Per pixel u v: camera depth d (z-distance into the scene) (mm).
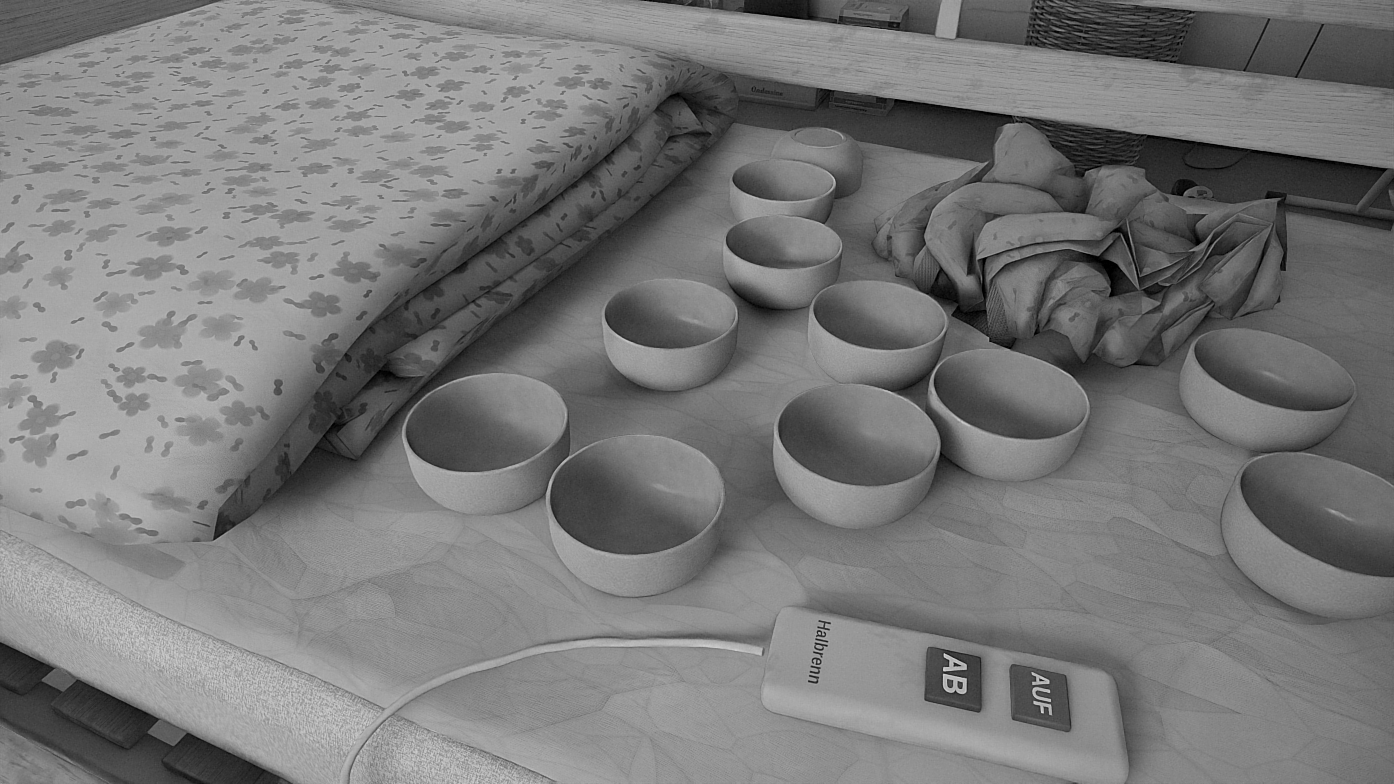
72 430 498
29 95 834
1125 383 657
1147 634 473
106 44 951
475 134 759
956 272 719
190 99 836
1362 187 2261
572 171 744
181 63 909
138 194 656
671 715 430
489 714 429
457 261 635
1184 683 449
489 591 490
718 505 495
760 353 683
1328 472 519
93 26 1096
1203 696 443
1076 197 803
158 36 967
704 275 780
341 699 444
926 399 586
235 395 505
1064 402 586
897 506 505
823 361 633
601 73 837
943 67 1011
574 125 763
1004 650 440
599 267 790
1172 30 2063
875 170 972
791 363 673
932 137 2508
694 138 941
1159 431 612
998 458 538
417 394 636
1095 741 400
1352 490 515
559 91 812
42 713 586
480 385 576
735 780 403
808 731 424
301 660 453
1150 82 938
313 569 502
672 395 638
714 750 415
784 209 795
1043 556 517
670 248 820
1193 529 536
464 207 642
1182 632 474
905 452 565
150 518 476
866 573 505
